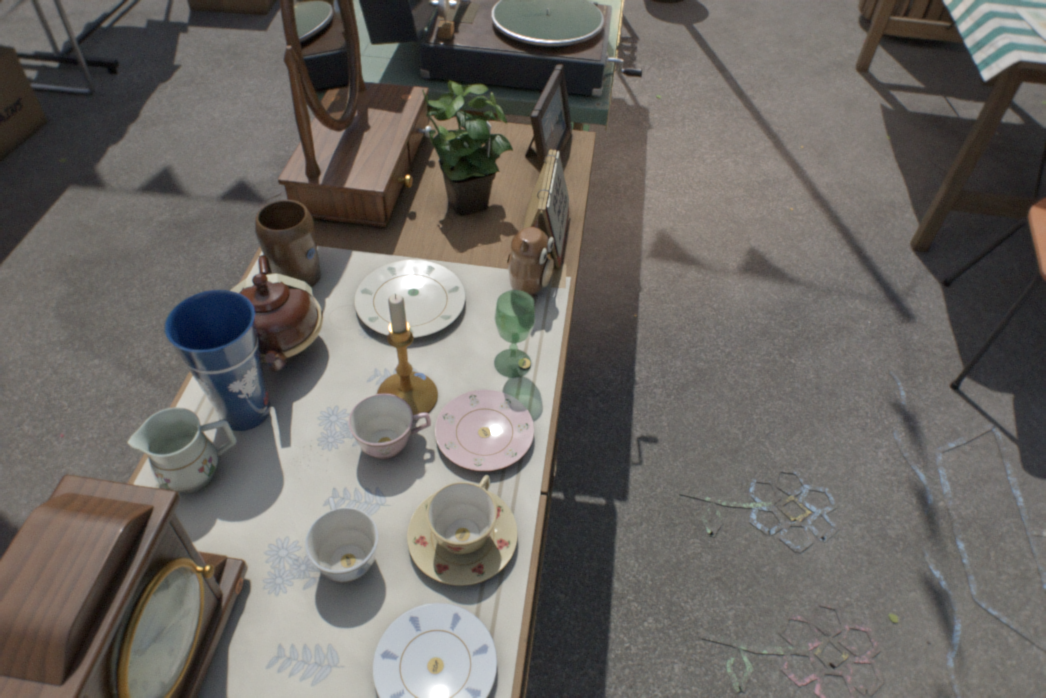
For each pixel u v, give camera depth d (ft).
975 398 7.025
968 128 10.135
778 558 5.883
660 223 8.533
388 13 5.225
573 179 4.957
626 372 7.070
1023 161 9.668
